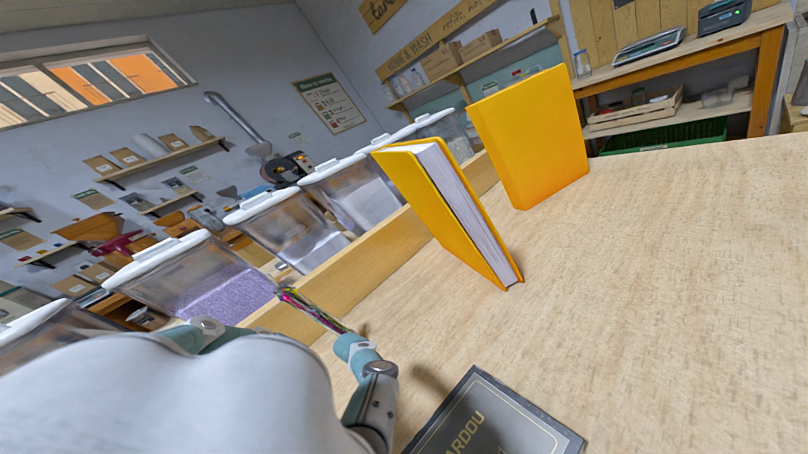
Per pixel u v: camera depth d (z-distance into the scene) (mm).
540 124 345
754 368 144
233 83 2277
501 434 153
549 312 226
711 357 156
